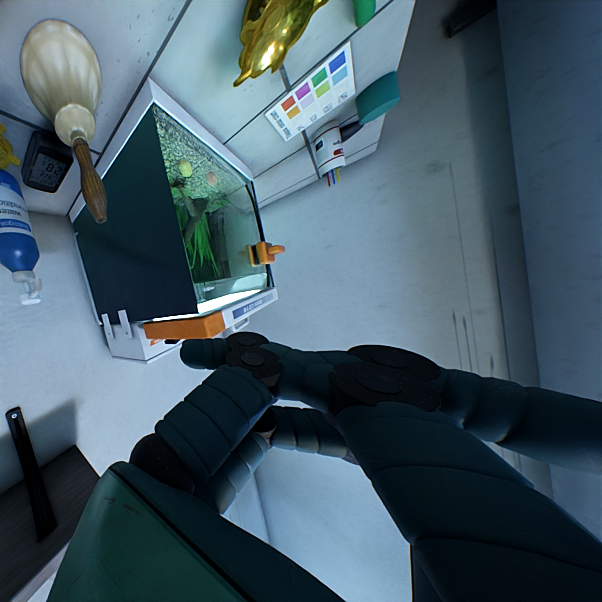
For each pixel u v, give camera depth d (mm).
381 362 52
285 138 336
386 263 489
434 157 409
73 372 417
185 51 187
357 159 472
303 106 278
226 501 64
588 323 299
